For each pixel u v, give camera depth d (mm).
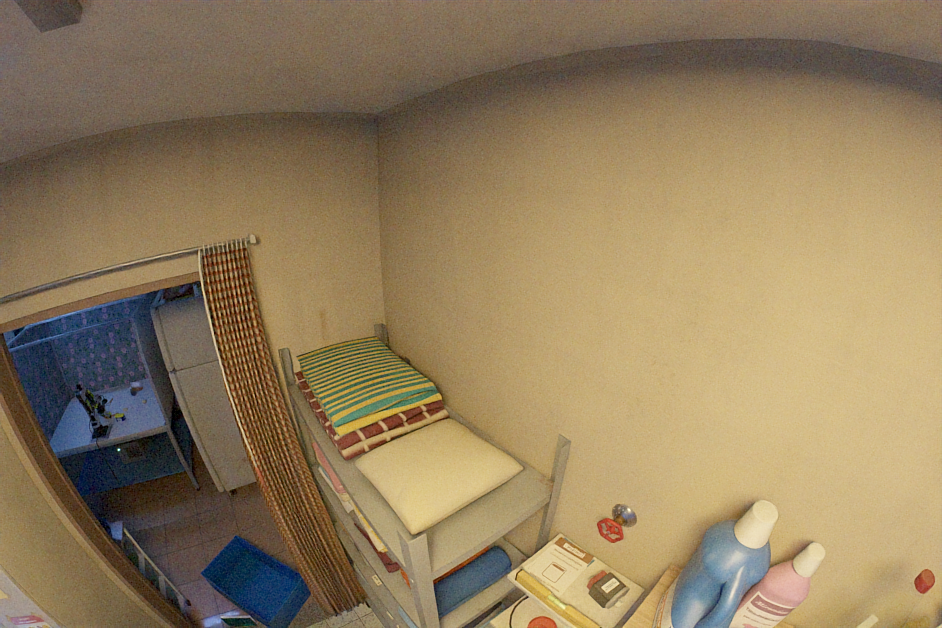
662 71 431
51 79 205
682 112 431
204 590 1486
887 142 210
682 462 546
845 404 314
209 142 790
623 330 606
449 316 1017
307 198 1045
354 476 779
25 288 485
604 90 518
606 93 517
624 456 648
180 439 2570
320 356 1084
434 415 980
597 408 682
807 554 300
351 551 1265
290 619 1461
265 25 344
